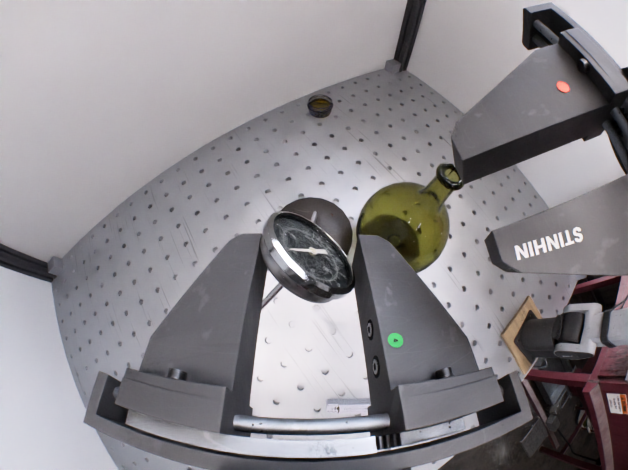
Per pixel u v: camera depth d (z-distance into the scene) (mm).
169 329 69
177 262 434
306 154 518
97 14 148
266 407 343
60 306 389
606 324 163
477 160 67
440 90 602
